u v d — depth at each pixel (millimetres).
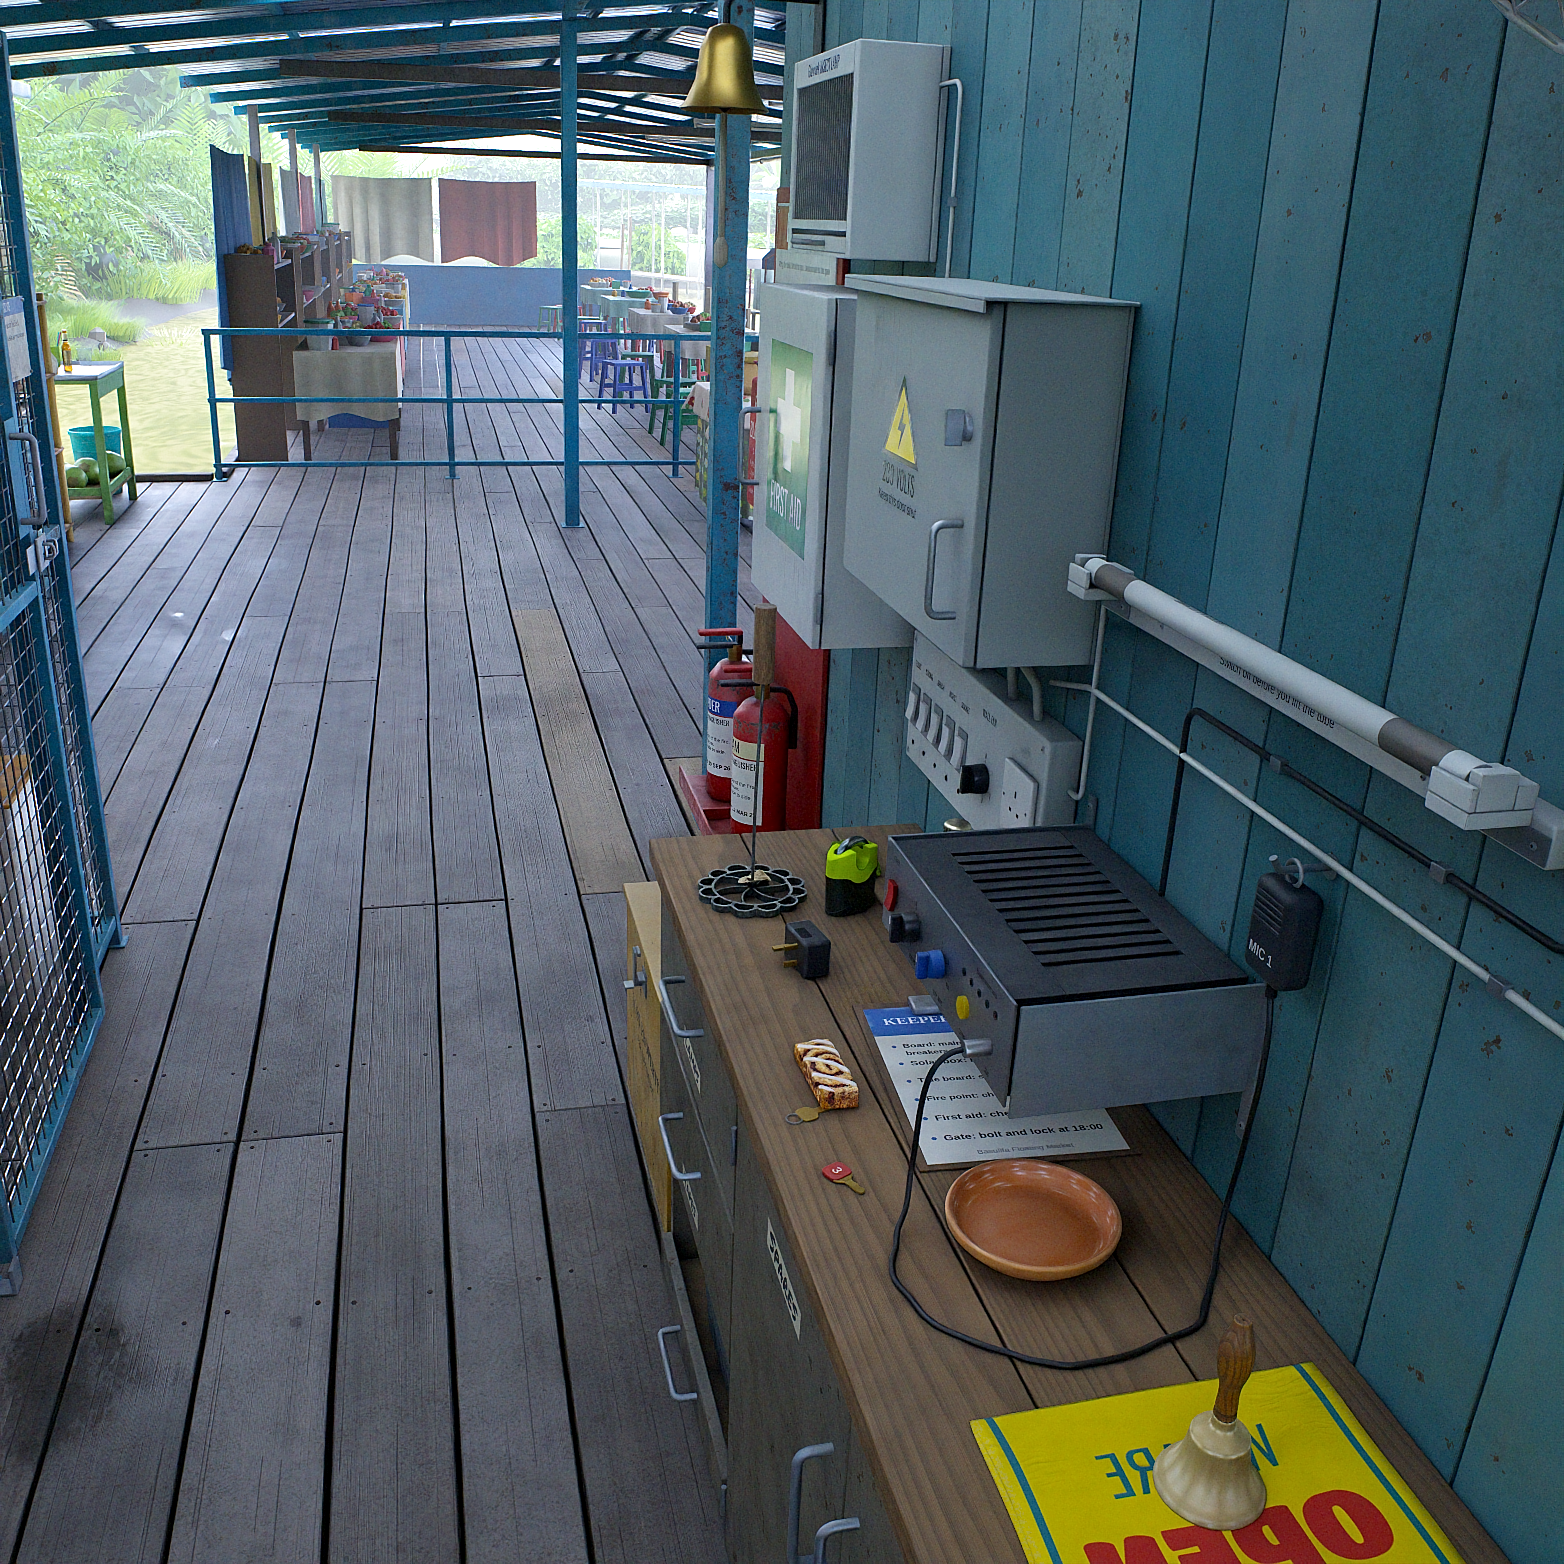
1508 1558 993
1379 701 1102
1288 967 1162
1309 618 1186
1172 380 1386
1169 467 1401
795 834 2143
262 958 3467
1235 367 1275
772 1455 1532
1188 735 1372
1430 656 1041
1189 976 1279
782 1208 1348
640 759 4848
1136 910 1409
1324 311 1140
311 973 3414
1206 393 1326
